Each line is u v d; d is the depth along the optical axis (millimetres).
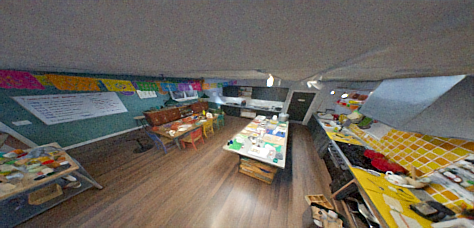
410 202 1123
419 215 1007
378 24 188
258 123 3106
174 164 2450
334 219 1241
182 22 200
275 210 1624
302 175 2257
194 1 146
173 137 2528
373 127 2213
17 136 2248
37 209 1396
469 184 975
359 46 297
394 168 1435
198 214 1548
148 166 2373
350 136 2513
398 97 1292
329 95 4036
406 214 1017
